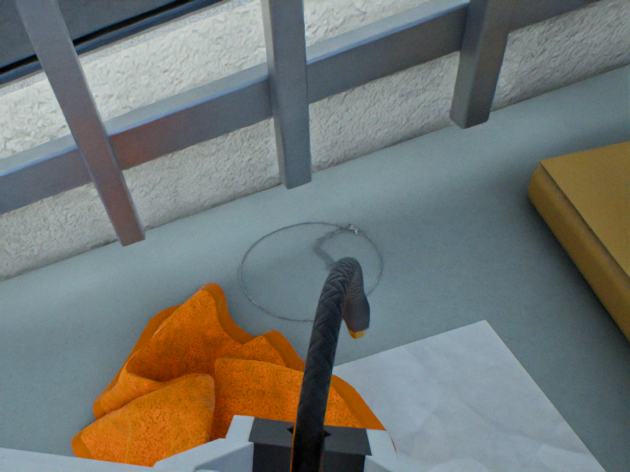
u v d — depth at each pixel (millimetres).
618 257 230
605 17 327
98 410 281
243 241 334
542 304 255
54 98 301
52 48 226
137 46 288
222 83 276
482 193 306
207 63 302
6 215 353
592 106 324
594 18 326
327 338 120
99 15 294
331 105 337
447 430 231
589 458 210
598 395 223
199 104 274
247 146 348
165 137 284
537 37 328
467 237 290
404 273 287
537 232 280
